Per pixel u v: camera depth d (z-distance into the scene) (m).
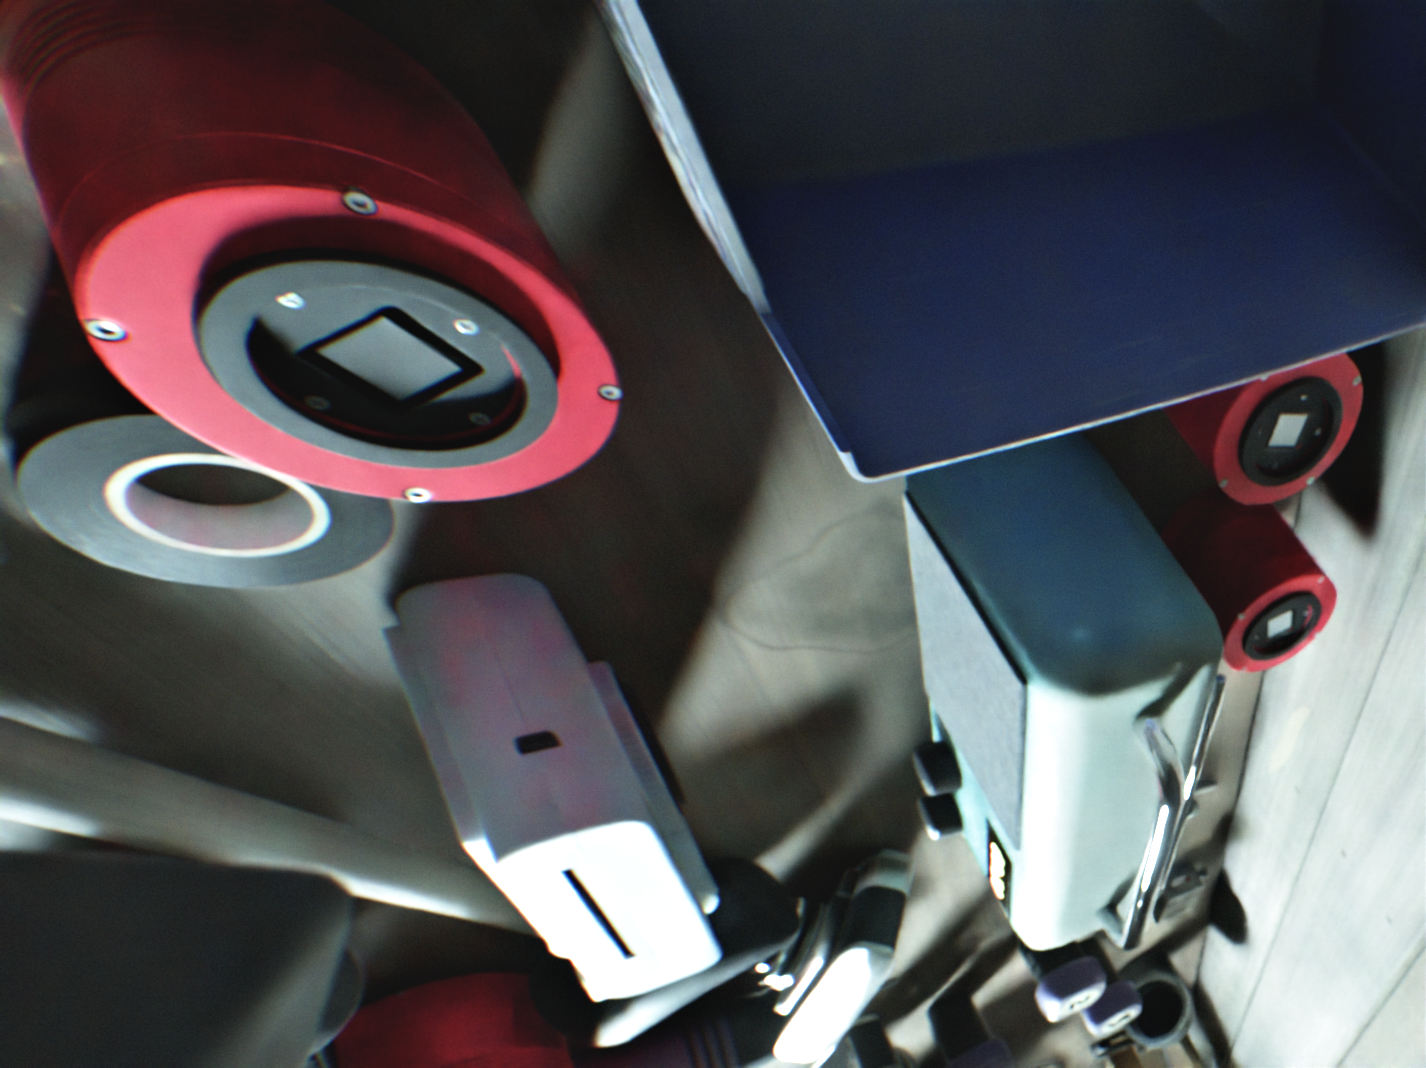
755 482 0.400
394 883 0.428
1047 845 0.448
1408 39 0.349
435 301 0.239
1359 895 0.775
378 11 0.264
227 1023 0.063
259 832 0.386
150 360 0.228
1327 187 0.376
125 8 0.233
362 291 0.235
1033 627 0.362
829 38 0.305
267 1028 0.066
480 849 0.344
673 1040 0.657
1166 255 0.342
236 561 0.321
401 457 0.259
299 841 0.397
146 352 0.227
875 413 0.286
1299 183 0.374
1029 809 0.432
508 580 0.378
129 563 0.310
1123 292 0.329
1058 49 0.338
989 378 0.300
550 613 0.380
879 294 0.309
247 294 0.224
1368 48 0.365
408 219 0.229
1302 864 0.865
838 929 0.614
